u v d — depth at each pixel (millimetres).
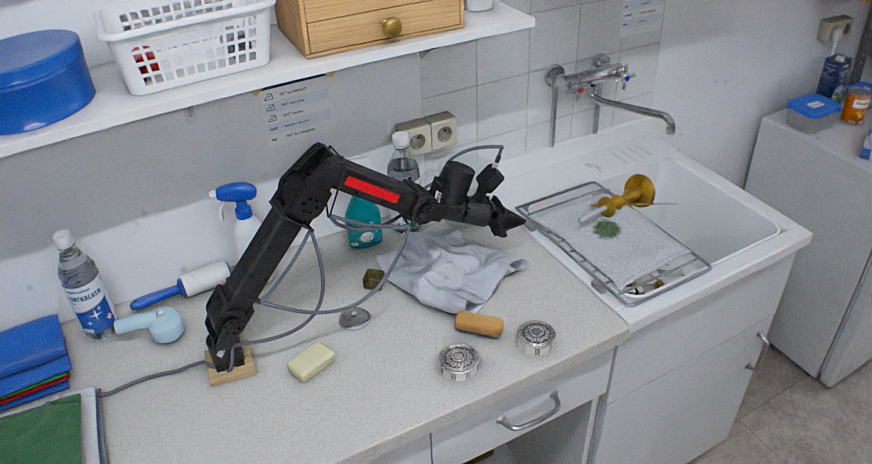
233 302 1149
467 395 1174
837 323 2106
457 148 1644
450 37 1170
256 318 1352
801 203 2106
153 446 1094
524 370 1217
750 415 2192
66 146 1182
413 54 1447
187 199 1362
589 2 1606
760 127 2166
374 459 1156
